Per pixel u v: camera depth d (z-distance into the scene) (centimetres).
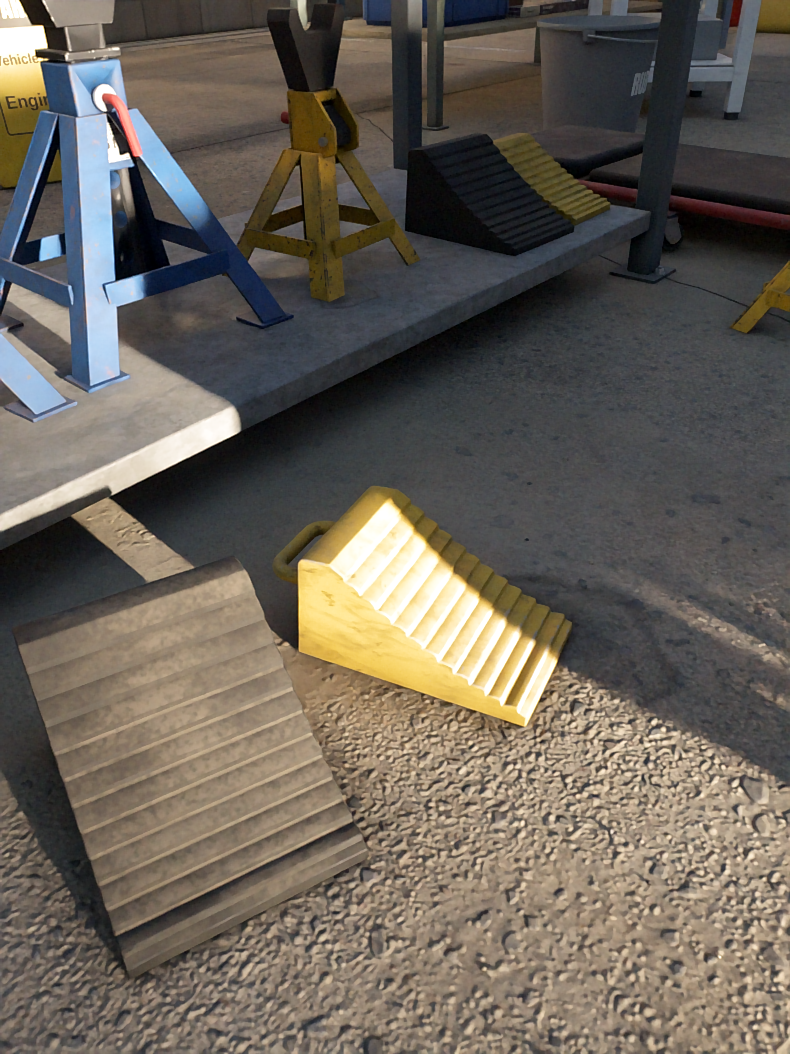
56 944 49.6
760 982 47.1
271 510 86.7
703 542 80.9
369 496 70.6
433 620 64.7
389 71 361.7
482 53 409.2
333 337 96.2
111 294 86.7
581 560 78.9
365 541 65.9
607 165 165.1
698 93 291.9
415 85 156.6
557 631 68.8
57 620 55.3
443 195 122.4
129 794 51.9
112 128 87.9
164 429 78.9
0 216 181.5
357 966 48.3
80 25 82.5
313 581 64.4
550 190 133.7
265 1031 45.5
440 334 123.9
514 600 69.8
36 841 55.3
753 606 73.2
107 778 52.0
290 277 113.3
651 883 52.1
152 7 485.7
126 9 474.6
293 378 87.6
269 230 116.1
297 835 52.9
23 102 198.1
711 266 146.6
